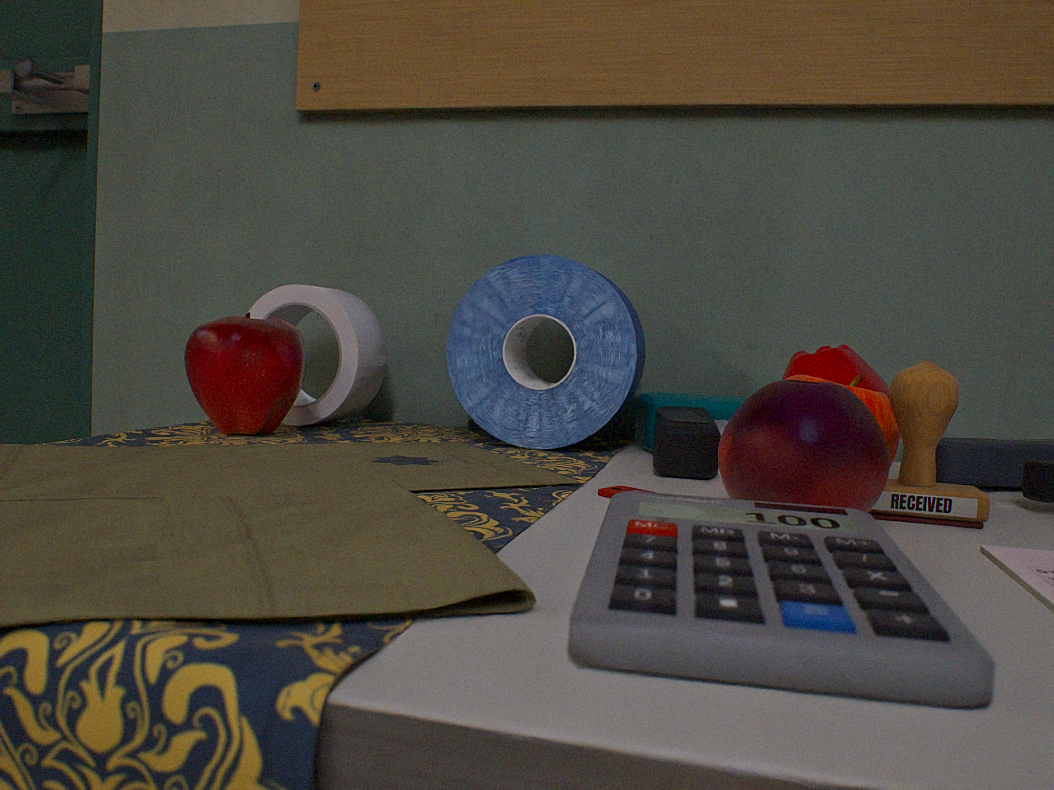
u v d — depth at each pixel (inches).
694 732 7.01
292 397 23.33
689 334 26.57
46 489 14.47
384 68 28.06
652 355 26.87
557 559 12.27
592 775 6.73
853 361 21.08
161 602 8.96
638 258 26.83
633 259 26.87
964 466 19.93
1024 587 11.82
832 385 14.87
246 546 11.28
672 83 25.86
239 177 30.07
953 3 23.86
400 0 27.82
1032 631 9.98
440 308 28.49
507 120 27.63
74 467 16.73
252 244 30.06
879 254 25.11
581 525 14.57
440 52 27.58
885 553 10.78
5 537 11.16
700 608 8.39
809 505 13.16
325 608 9.00
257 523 12.61
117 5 30.96
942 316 24.78
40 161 38.82
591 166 27.05
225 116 30.09
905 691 7.68
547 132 27.33
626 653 8.11
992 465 20.09
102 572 9.80
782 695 7.84
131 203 31.19
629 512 12.32
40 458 17.50
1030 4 23.37
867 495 14.44
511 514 15.01
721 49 25.46
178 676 7.59
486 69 27.23
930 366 16.19
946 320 24.76
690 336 26.56
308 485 16.22
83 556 10.39
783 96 25.10
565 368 27.57
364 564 10.71
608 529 11.39
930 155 24.64
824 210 25.43
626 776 6.66
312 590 9.57
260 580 9.84
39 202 38.93
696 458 19.83
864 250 25.21
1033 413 24.31
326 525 12.71
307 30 28.66
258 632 8.46
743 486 14.81
